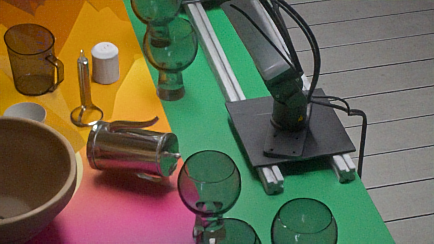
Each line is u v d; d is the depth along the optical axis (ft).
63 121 7.439
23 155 6.817
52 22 8.332
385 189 10.623
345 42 12.473
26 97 7.634
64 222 6.705
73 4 8.521
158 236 6.622
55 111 7.520
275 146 7.025
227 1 6.434
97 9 8.471
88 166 7.095
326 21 12.792
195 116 7.498
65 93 7.672
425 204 10.469
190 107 7.571
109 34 8.219
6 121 6.778
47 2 8.539
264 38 6.694
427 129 11.315
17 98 7.625
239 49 8.094
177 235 6.630
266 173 6.910
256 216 6.764
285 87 6.887
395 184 10.684
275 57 6.784
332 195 6.913
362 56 12.271
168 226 6.687
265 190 6.943
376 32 12.629
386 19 12.832
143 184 6.970
